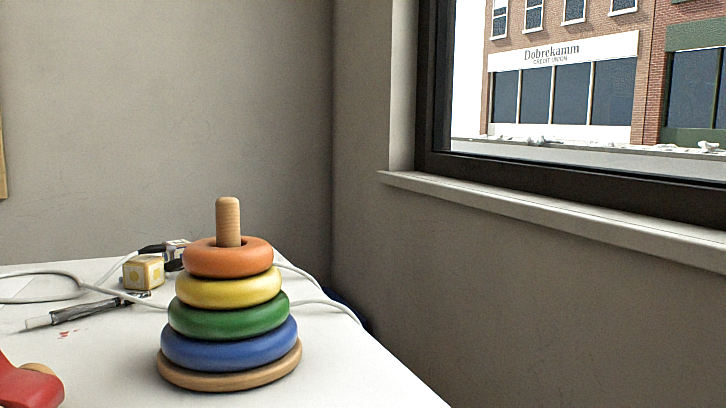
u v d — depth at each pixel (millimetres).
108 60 1202
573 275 672
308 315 537
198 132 1304
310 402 372
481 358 862
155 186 1284
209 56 1287
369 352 454
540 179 802
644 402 584
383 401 375
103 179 1236
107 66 1203
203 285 386
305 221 1451
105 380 398
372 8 1169
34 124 1163
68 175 1206
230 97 1322
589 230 616
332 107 1427
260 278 401
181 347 385
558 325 700
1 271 668
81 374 406
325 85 1414
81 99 1192
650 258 569
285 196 1418
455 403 941
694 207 582
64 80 1173
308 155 1426
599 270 633
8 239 1177
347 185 1357
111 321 512
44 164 1183
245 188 1372
